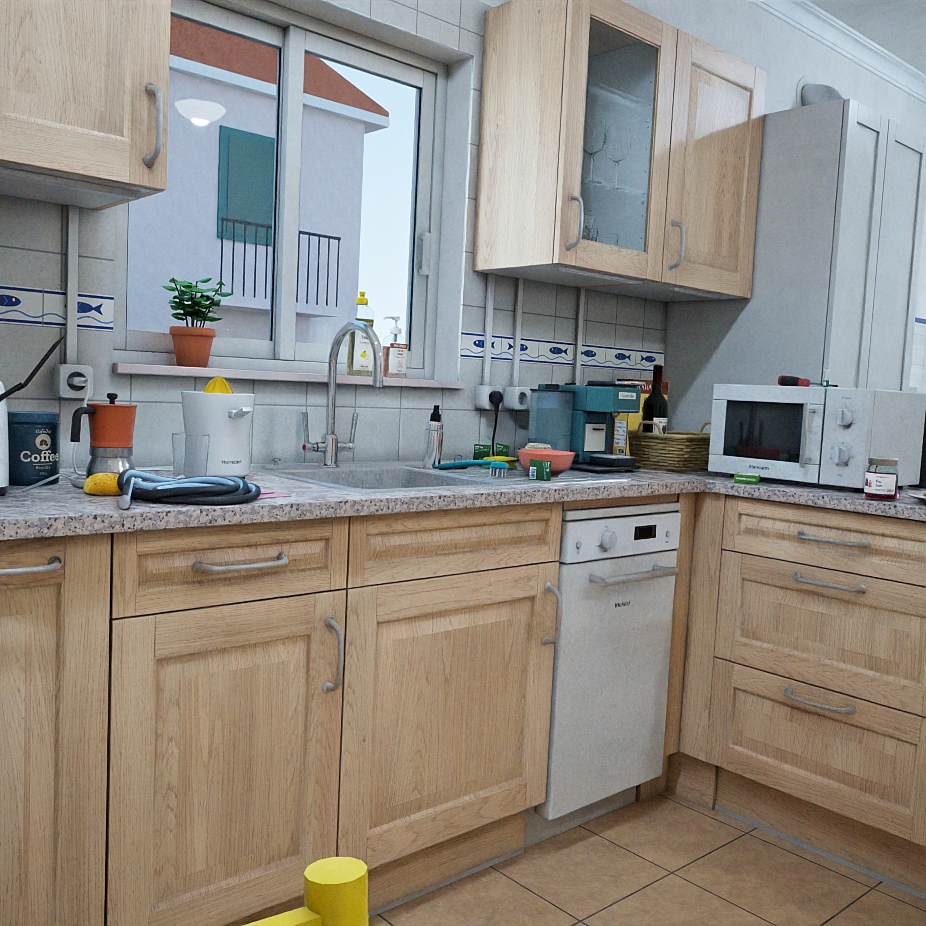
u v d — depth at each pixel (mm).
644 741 2423
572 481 2209
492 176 2578
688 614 2523
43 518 1335
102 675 1454
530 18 2457
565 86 2372
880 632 2131
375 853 1862
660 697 2452
